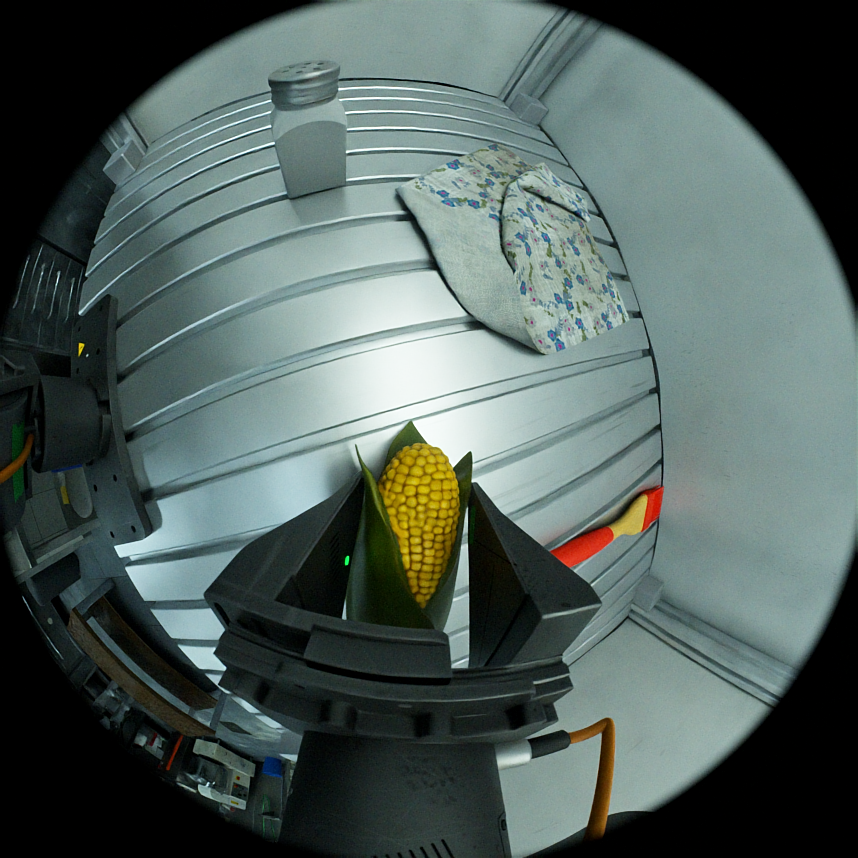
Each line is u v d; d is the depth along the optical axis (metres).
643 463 0.218
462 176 0.143
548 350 0.166
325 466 0.135
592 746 0.090
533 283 0.162
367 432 0.142
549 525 0.181
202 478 0.123
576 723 0.133
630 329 0.202
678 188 0.089
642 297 0.200
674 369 0.198
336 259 0.128
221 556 0.117
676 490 0.217
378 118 0.117
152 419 0.104
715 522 0.155
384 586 0.091
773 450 0.085
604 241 0.197
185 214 0.086
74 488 0.351
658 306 0.185
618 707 0.126
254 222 0.108
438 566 0.097
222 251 0.104
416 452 0.109
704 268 0.112
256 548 0.054
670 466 0.226
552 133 0.166
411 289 0.142
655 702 0.099
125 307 0.080
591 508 0.195
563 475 0.181
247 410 0.121
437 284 0.146
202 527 0.113
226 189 0.094
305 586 0.055
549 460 0.176
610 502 0.214
